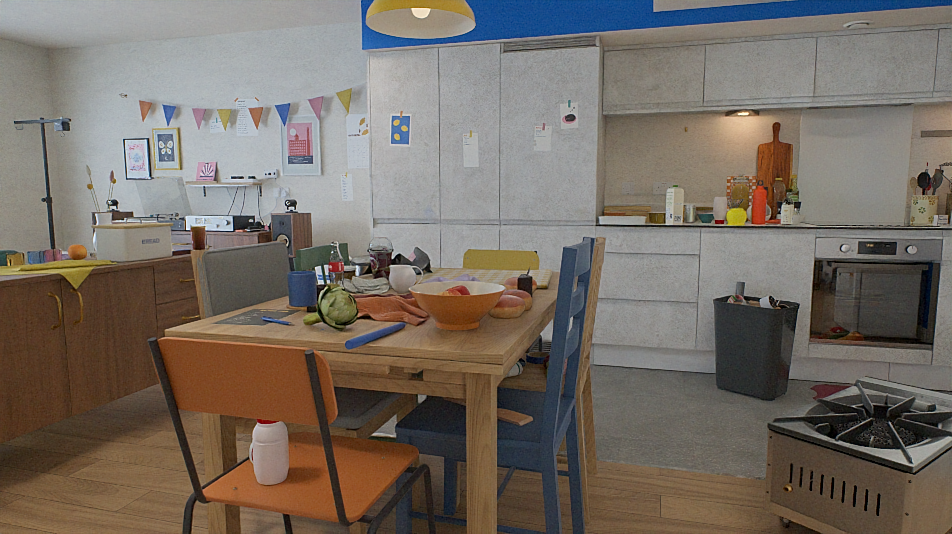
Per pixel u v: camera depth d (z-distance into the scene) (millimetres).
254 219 4928
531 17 3606
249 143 5067
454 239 3968
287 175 4976
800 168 3936
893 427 1992
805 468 1851
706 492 2215
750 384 3244
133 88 5329
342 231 4921
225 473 1408
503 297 1622
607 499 2165
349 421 1657
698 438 2707
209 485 1323
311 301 1768
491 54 3760
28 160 5404
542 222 3809
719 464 2445
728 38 3644
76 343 2437
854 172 3853
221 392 1146
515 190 3817
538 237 3811
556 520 1543
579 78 3630
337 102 4801
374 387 1430
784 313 3118
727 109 3705
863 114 3802
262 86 4971
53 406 2351
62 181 5675
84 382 2477
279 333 1441
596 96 3614
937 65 3368
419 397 3265
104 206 5571
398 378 1410
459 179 3911
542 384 2006
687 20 3372
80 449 2602
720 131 4050
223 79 5065
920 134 3737
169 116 5199
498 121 3796
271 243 2064
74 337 2428
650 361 3781
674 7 3334
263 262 1996
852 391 2228
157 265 2823
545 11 3579
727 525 1993
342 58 4745
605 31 3499
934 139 3719
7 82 5208
